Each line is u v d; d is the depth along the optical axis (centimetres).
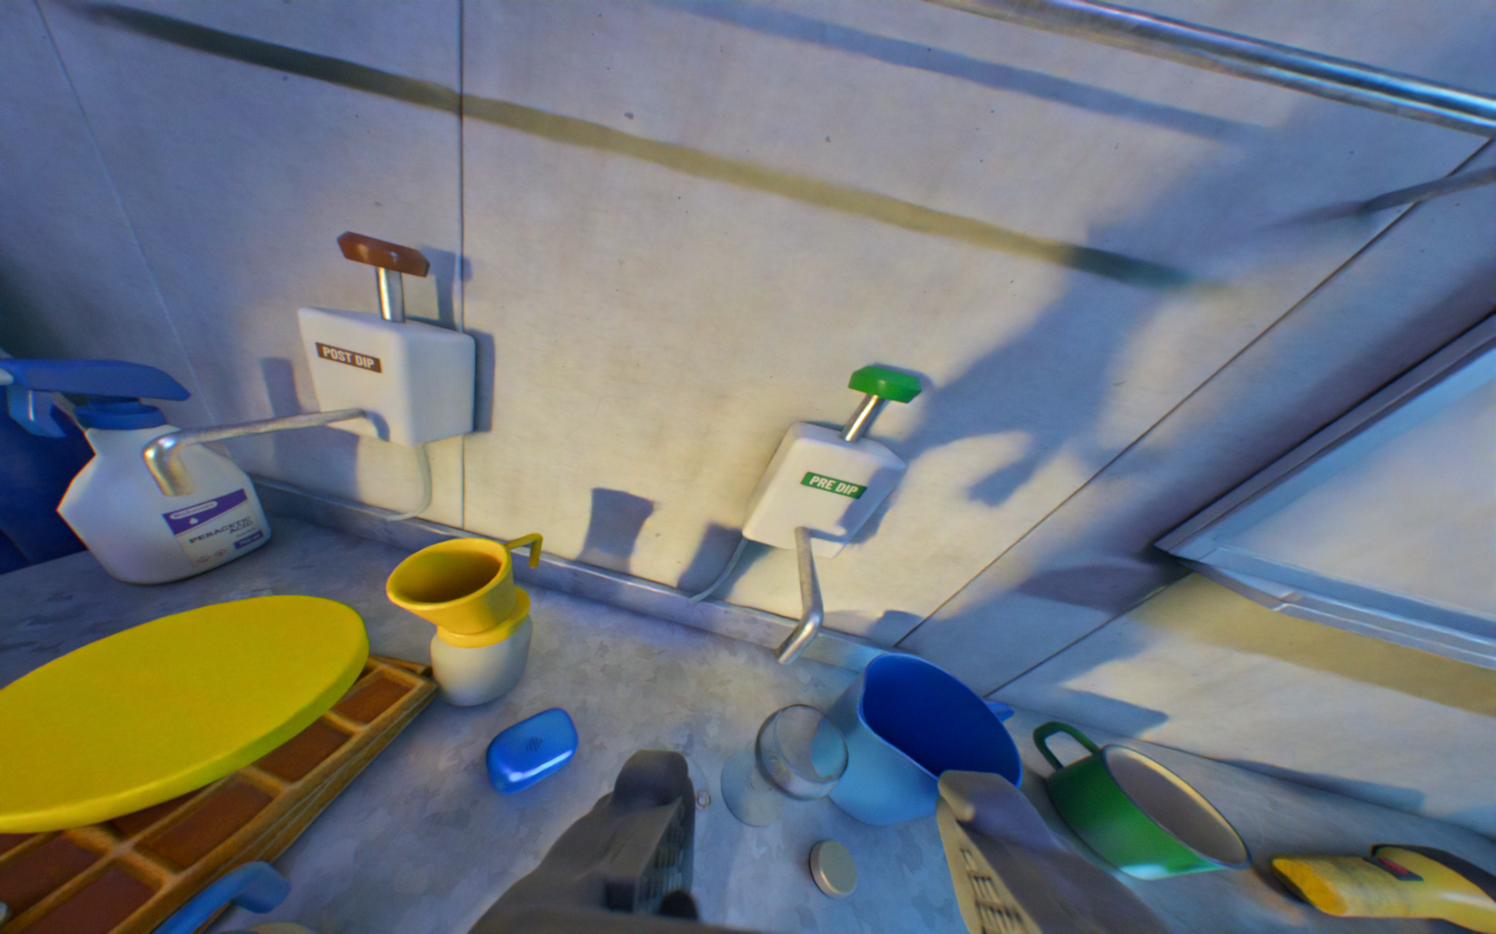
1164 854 27.5
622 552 40.8
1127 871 29.4
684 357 28.7
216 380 36.9
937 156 20.7
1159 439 26.5
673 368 29.2
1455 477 23.7
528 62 21.2
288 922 18.4
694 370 29.1
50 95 25.9
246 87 23.9
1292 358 23.0
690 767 29.3
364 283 29.5
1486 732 35.7
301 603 28.0
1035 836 6.6
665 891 6.6
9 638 26.4
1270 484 25.6
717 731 32.5
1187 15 17.0
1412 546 26.3
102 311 34.7
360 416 27.0
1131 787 34.1
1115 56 17.9
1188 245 21.0
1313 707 37.3
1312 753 40.8
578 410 32.5
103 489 27.7
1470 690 33.5
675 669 37.3
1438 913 30.3
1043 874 5.7
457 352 28.6
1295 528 26.9
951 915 24.7
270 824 19.1
